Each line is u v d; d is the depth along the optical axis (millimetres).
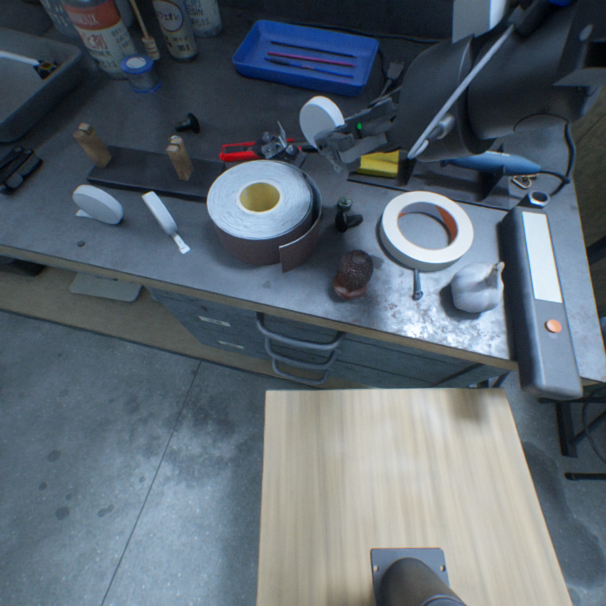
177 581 899
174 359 1178
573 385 281
